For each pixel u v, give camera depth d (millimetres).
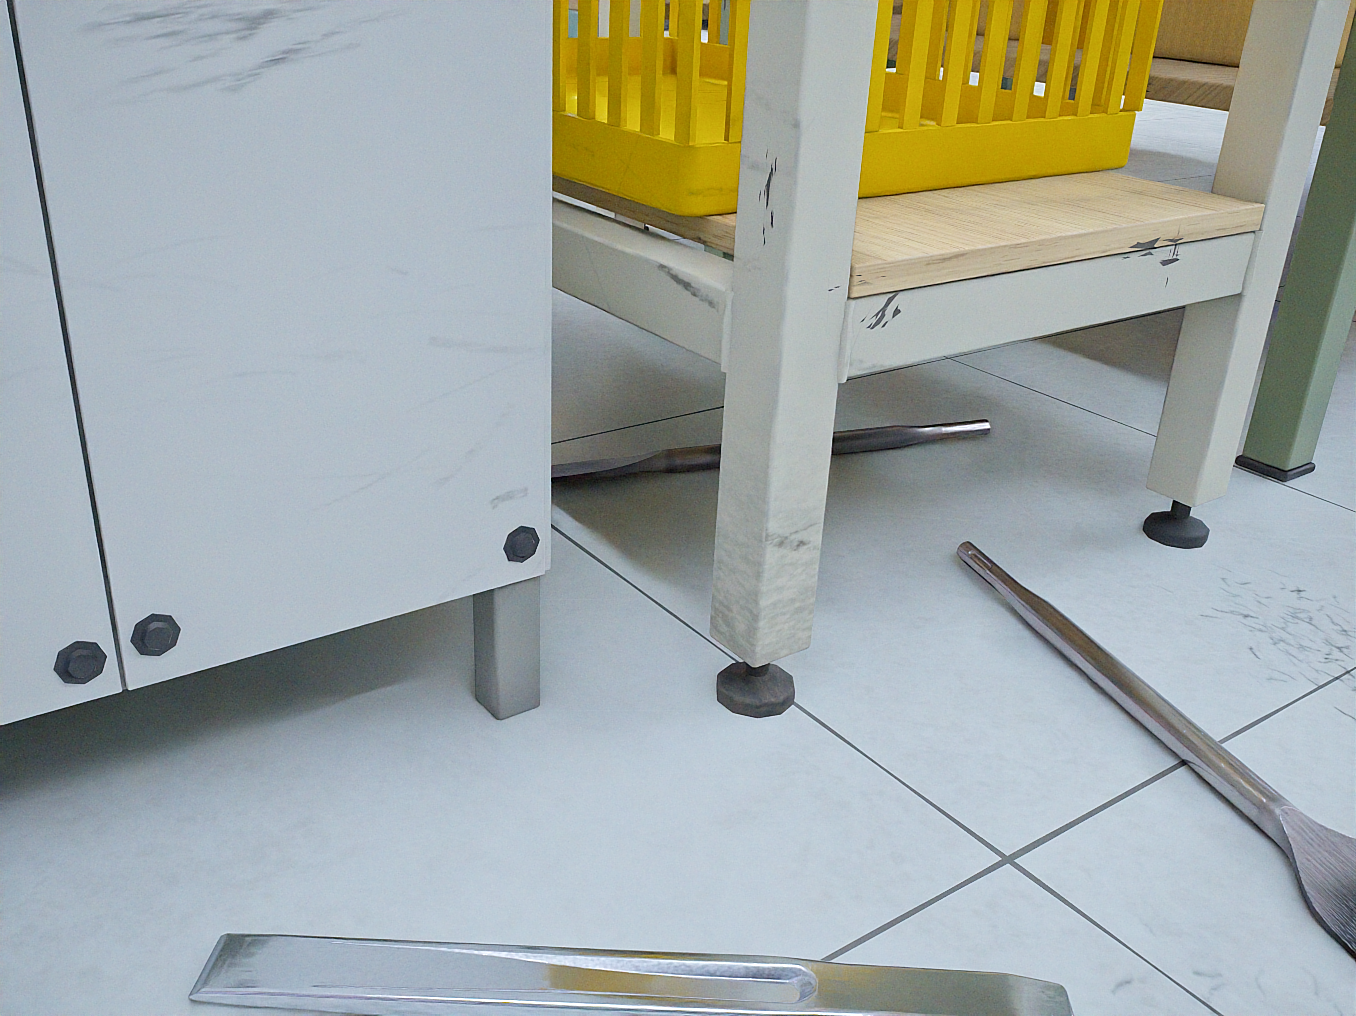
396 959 366
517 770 463
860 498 699
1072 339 997
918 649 554
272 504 394
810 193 412
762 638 482
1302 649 570
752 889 411
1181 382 634
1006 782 470
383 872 411
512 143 397
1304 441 746
